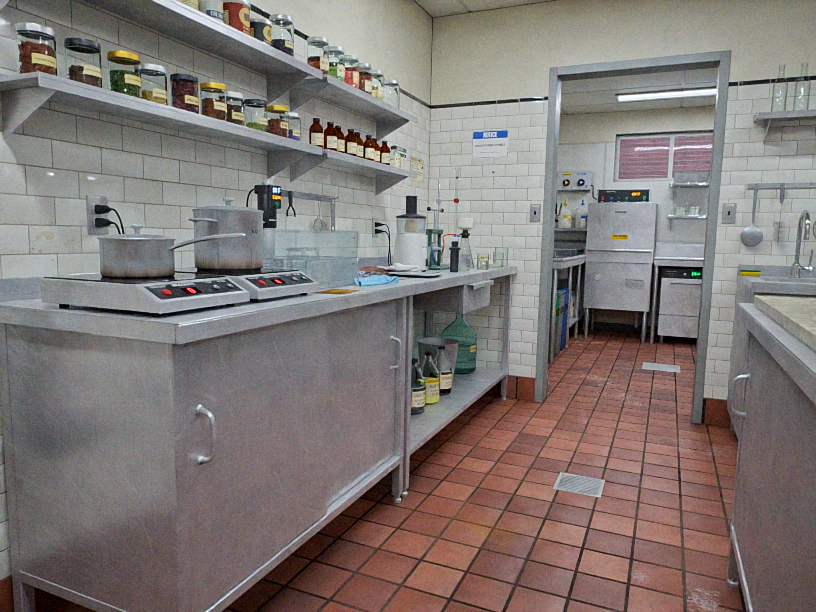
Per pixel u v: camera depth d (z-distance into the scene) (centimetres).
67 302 136.6
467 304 297.5
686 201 656.5
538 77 373.3
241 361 144.6
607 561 200.1
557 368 496.6
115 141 179.0
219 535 141.4
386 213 352.6
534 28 371.4
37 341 141.5
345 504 197.5
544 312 385.5
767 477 135.7
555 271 504.3
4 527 155.9
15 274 154.1
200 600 136.8
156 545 131.5
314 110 275.7
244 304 153.9
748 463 164.2
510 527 222.3
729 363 344.7
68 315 133.9
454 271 307.7
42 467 145.5
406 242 297.8
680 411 377.7
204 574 137.5
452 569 193.5
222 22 193.3
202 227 167.4
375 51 327.3
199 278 145.4
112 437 134.0
